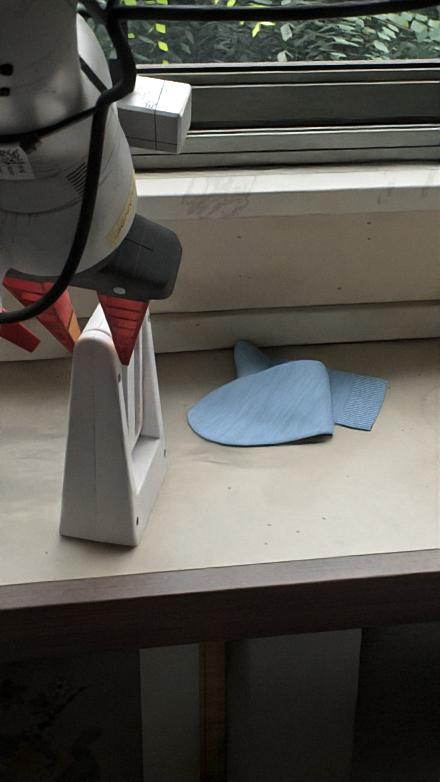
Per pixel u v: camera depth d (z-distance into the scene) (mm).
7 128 397
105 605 712
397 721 1277
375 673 1228
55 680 1014
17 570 730
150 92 560
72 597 712
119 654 1015
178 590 720
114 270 546
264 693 1116
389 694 1250
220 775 1067
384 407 894
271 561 745
